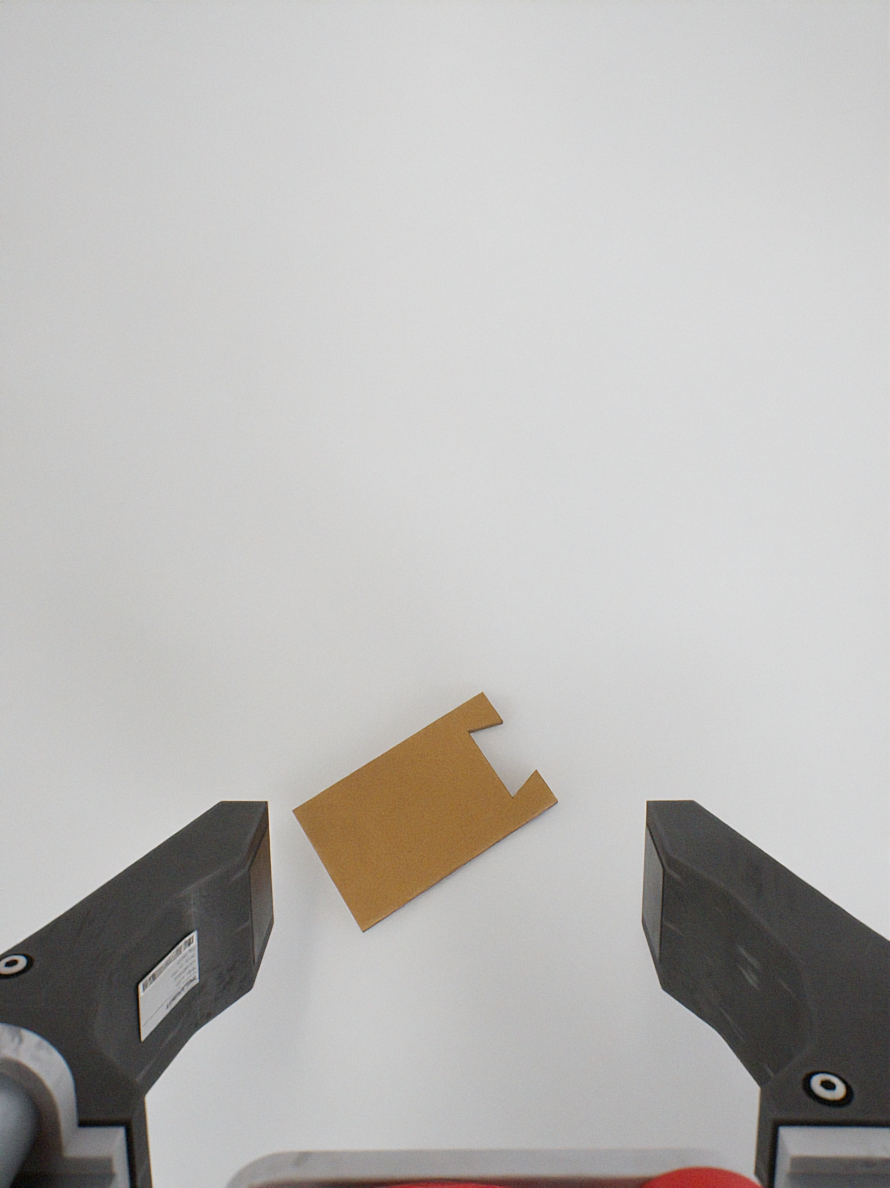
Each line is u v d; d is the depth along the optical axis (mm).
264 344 275
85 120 309
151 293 282
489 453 261
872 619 242
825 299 281
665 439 263
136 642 240
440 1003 207
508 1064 203
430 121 309
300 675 236
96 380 270
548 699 234
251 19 327
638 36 324
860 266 286
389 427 264
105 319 278
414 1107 200
